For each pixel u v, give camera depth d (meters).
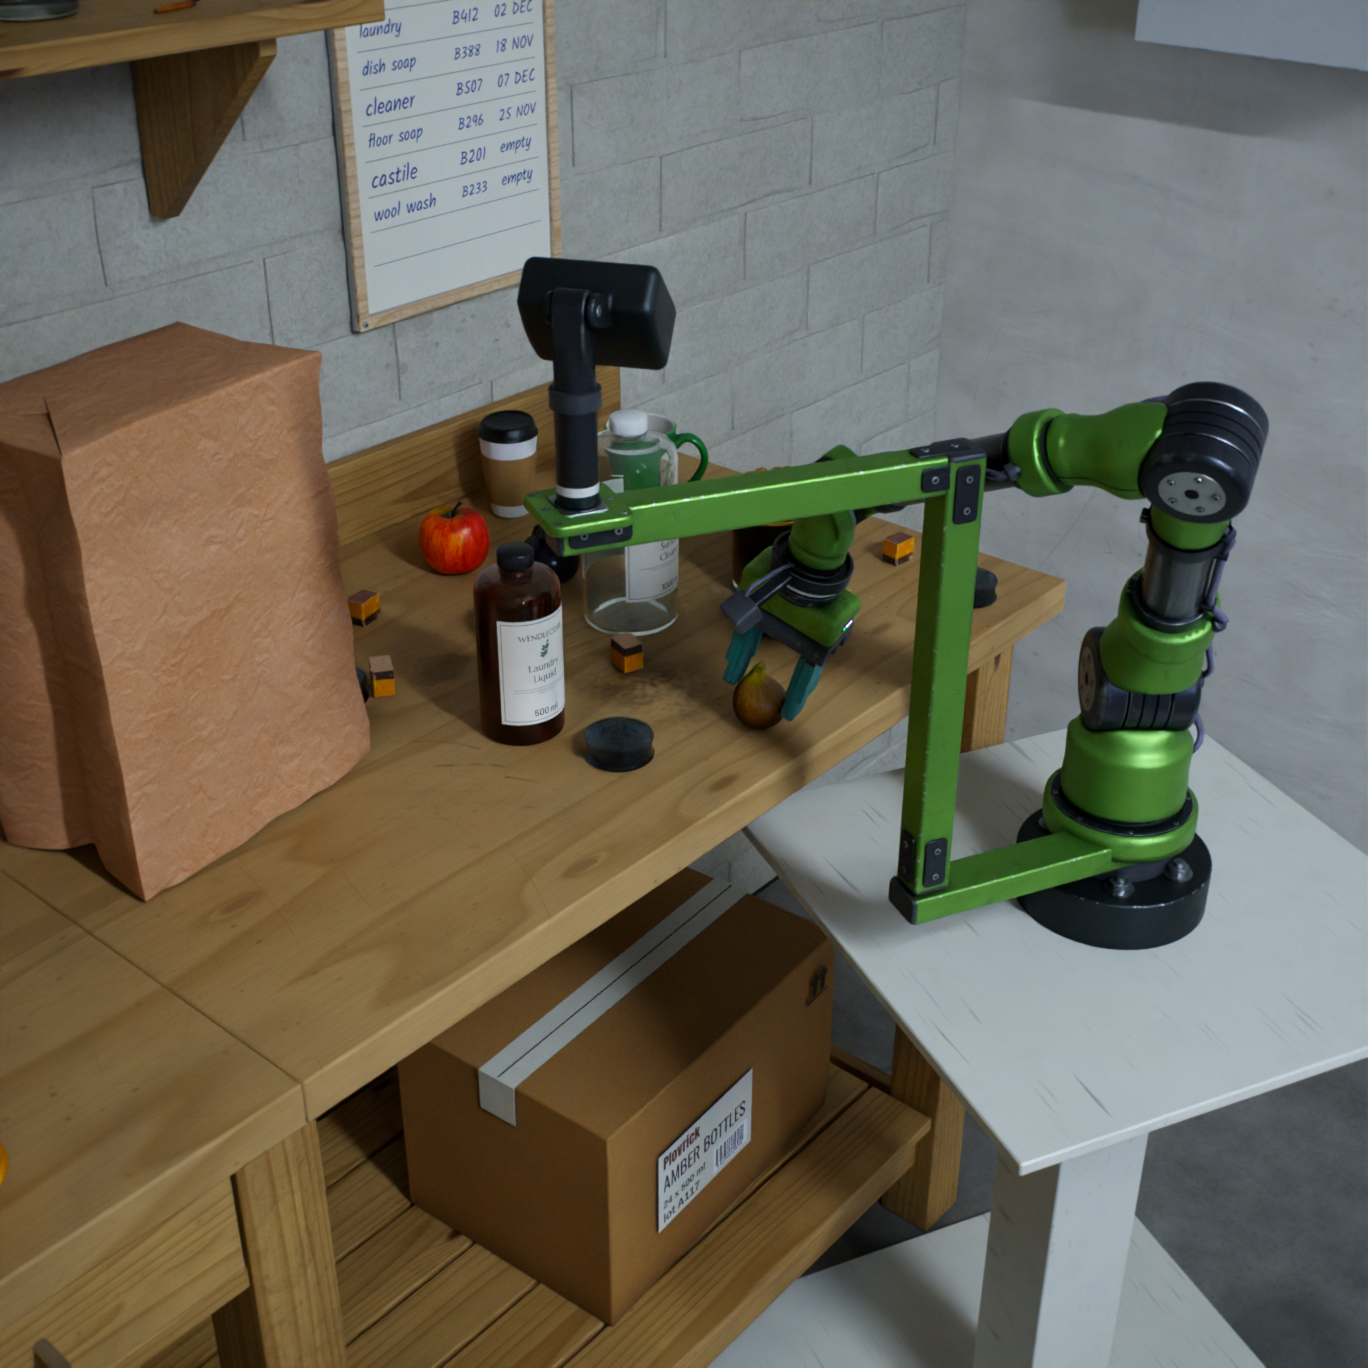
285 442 1.353
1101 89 2.431
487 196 1.911
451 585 1.817
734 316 2.330
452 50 1.810
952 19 2.499
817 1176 2.049
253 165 1.684
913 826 1.400
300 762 1.445
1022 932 1.531
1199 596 1.325
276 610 1.378
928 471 1.239
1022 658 2.876
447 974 1.269
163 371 1.314
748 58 2.188
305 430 1.369
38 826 1.385
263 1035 1.210
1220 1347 2.058
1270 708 2.611
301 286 1.771
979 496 1.266
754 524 1.207
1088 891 1.506
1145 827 1.494
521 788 1.484
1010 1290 1.798
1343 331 2.333
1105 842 1.486
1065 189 2.521
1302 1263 2.186
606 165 2.059
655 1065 1.827
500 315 1.998
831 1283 2.136
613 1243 1.802
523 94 1.904
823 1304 2.108
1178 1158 2.341
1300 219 2.316
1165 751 1.465
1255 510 2.510
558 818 1.445
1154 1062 1.387
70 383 1.295
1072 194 2.517
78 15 1.353
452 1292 1.897
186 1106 1.149
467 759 1.523
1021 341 2.660
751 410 2.424
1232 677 2.634
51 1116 1.140
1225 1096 1.356
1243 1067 1.383
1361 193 2.253
